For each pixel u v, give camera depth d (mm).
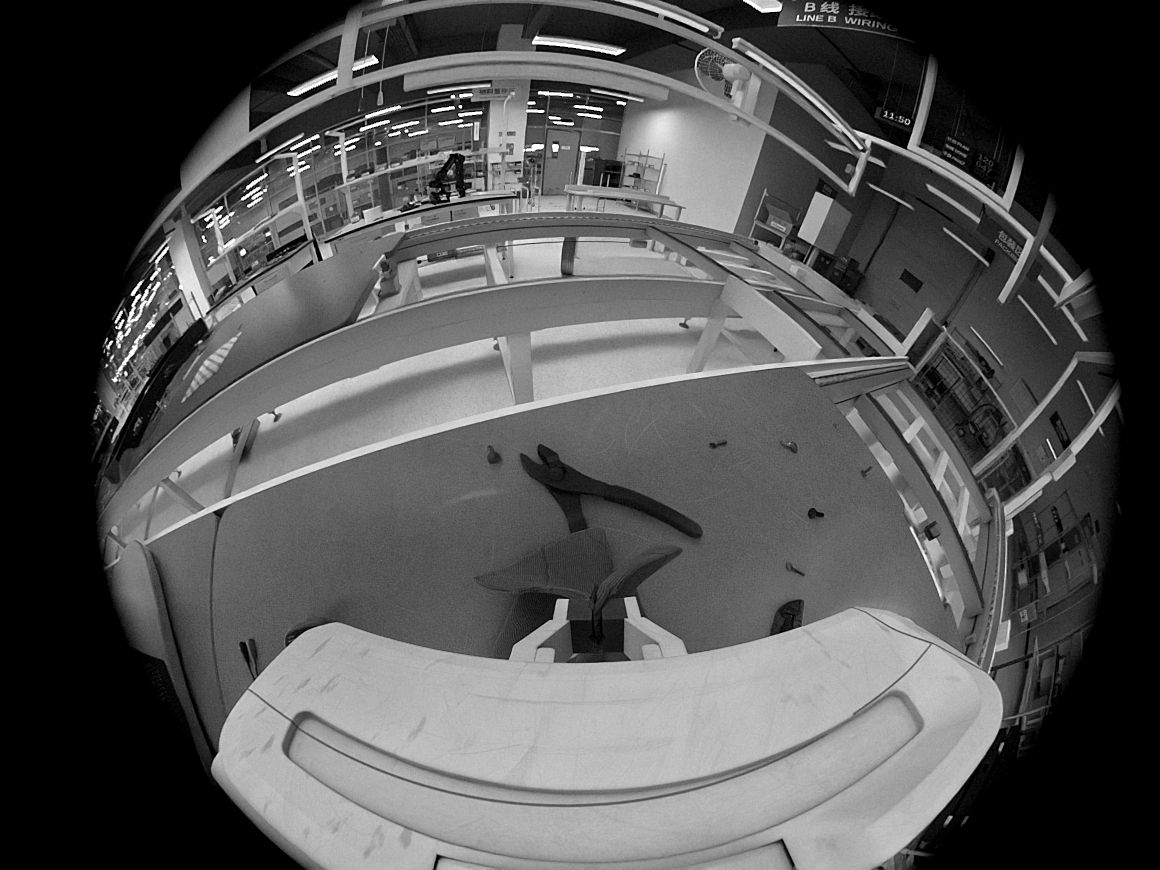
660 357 1787
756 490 323
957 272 2306
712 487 316
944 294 2886
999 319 1723
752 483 328
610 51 1270
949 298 2802
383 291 717
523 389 841
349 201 1245
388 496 252
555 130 4484
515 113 3485
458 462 289
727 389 423
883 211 3309
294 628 125
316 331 403
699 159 3628
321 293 514
